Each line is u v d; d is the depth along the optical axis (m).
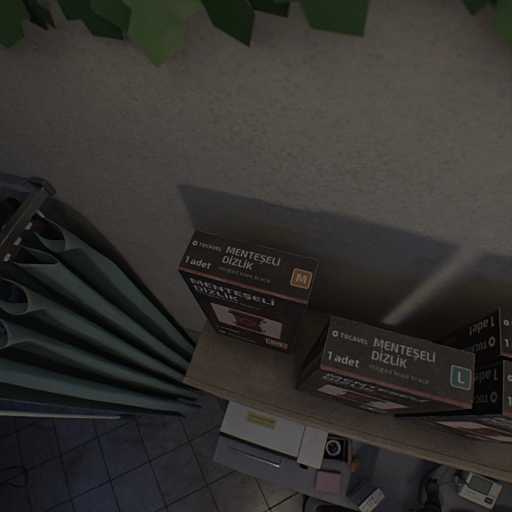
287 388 0.592
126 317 0.838
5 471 2.037
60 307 0.591
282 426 1.179
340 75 0.233
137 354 0.959
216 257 0.386
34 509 1.916
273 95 0.269
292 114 0.280
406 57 0.204
